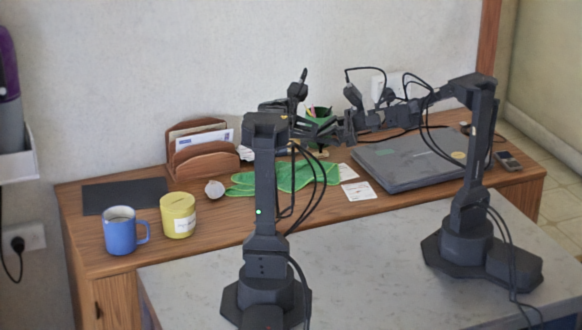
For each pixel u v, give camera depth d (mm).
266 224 1944
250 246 1972
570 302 2105
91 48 2371
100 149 2512
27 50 2308
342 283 2131
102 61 2398
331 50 2656
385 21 2683
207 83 2548
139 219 2342
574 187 4065
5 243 2485
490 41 2847
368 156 2568
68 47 2346
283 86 2648
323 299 2078
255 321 1925
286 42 2586
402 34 2727
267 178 1883
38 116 2399
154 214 2363
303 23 2580
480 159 2104
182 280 2136
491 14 2801
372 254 2233
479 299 2083
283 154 2632
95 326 2220
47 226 2556
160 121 2544
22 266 2520
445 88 2056
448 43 2808
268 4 2511
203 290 2104
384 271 2173
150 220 2338
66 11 2301
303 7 2557
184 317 2019
